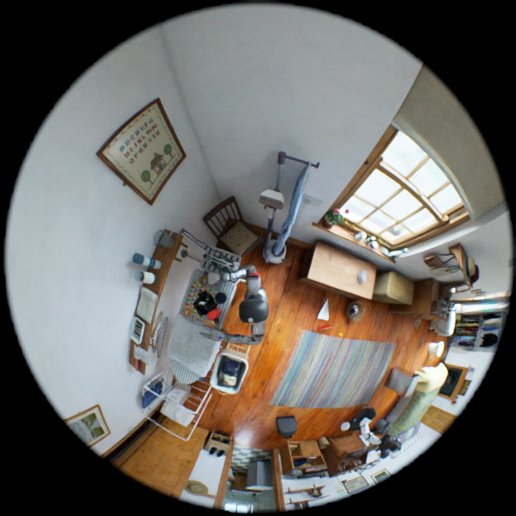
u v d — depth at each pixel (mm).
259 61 214
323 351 1709
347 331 1765
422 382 906
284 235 708
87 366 252
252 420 1423
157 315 1006
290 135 594
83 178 214
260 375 1651
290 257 2013
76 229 257
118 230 498
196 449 739
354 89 218
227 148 808
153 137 442
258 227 1948
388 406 1221
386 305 1820
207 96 422
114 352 508
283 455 910
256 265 1992
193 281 1096
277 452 1046
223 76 302
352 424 1125
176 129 546
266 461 994
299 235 1758
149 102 278
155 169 574
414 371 1381
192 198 1042
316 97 335
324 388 1552
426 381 823
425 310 1012
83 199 252
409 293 1262
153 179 595
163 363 1181
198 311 990
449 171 205
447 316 850
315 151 636
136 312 731
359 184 802
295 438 1253
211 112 532
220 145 791
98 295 424
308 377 1619
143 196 572
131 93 162
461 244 384
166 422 1087
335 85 242
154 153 509
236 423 1398
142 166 483
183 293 1399
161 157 568
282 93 366
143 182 539
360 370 1585
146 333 702
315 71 210
